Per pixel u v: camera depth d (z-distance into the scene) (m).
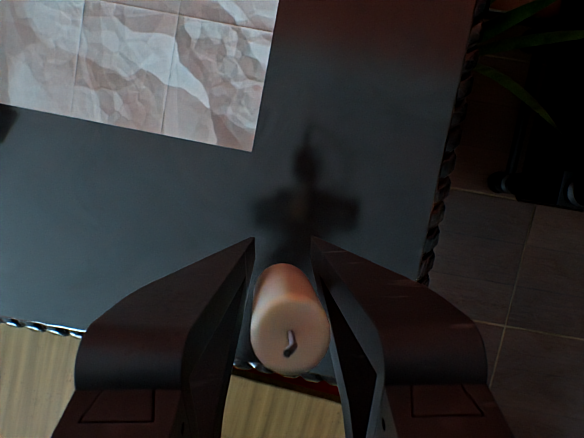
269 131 0.282
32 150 0.291
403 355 0.069
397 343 0.070
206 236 0.293
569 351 1.274
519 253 1.243
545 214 1.225
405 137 0.279
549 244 1.236
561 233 1.230
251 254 0.138
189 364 0.072
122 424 0.063
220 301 0.094
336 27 0.272
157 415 0.064
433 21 0.269
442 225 1.242
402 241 0.287
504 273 1.252
